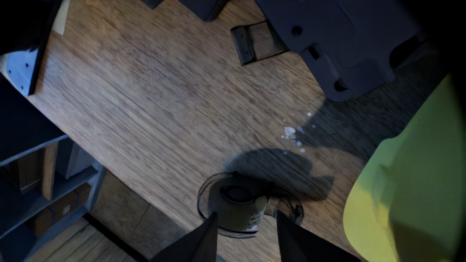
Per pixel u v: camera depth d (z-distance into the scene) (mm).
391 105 165
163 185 283
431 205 106
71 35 226
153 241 1770
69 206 1479
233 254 300
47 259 1452
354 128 182
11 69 268
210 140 232
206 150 239
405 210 130
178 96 221
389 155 159
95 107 262
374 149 184
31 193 1138
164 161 265
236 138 222
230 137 223
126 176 298
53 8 207
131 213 1698
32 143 814
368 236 208
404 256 133
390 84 158
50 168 1025
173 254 101
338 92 63
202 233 124
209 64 197
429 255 105
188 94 217
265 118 204
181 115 230
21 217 1027
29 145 800
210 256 133
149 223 1682
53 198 1199
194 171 257
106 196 1707
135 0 189
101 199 1748
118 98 245
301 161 211
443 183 99
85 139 292
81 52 233
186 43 195
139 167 283
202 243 115
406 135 143
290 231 121
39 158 1023
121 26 205
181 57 202
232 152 230
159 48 204
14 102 878
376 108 170
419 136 128
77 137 296
